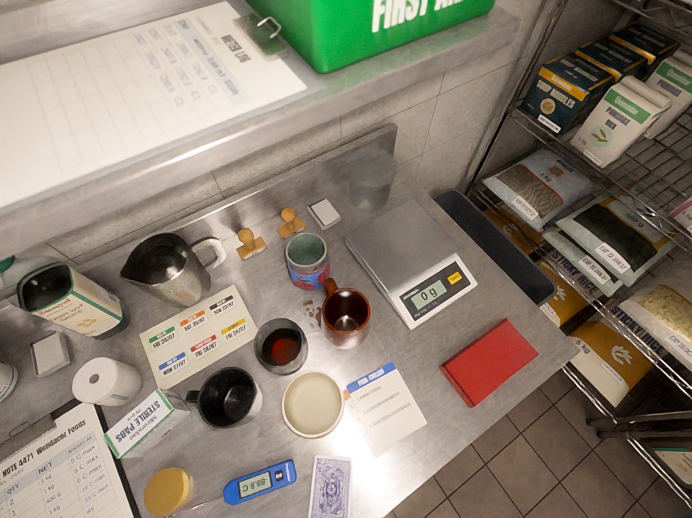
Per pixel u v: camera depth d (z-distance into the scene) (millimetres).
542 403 1432
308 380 606
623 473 1311
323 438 572
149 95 336
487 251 1213
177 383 611
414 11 358
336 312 659
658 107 736
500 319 676
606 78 845
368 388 607
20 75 350
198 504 518
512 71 972
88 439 565
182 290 621
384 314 680
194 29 395
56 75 351
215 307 681
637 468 1319
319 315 677
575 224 1060
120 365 567
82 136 307
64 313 536
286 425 581
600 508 1257
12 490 530
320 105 345
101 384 537
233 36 389
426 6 362
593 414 1413
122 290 702
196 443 567
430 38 397
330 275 722
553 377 1484
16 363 629
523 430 1382
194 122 317
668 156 1153
